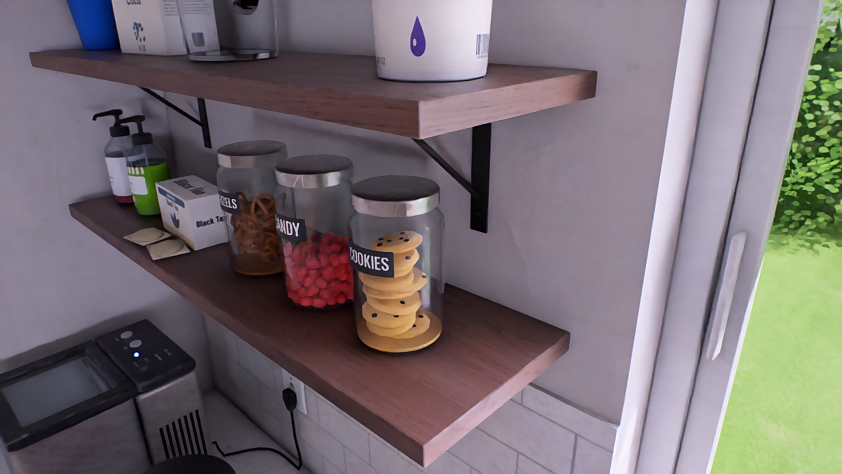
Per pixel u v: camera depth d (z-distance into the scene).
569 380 0.640
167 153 1.218
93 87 1.079
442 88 0.407
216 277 0.759
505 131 0.603
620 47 0.492
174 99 1.153
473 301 0.687
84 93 1.071
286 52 0.800
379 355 0.583
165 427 1.057
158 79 0.614
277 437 1.268
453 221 0.696
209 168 1.131
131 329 1.171
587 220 0.565
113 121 1.122
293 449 1.225
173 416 1.063
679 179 0.541
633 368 0.589
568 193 0.571
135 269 1.232
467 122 0.392
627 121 0.507
